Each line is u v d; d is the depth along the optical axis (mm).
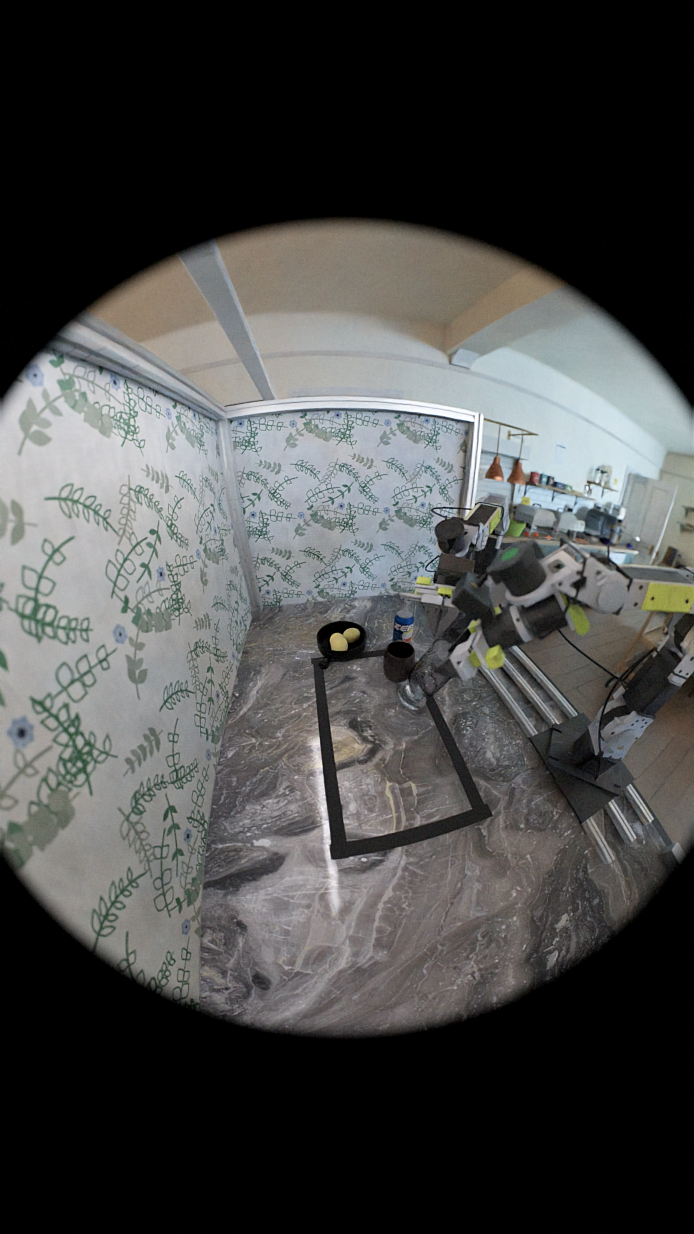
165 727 327
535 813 344
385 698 632
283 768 478
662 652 226
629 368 709
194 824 321
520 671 674
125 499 261
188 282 497
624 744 280
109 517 233
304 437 692
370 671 717
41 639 139
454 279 597
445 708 592
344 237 376
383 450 750
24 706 110
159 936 134
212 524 611
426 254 447
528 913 200
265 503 802
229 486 715
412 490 848
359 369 1363
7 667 100
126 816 191
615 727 288
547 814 335
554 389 1430
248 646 829
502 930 190
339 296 863
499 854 299
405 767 473
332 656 723
